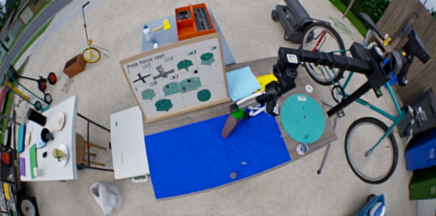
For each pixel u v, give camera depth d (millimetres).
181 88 706
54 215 928
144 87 655
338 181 1254
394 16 1196
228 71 879
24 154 594
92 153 1311
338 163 1334
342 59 472
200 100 765
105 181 1260
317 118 760
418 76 1070
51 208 962
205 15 1089
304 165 1351
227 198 1252
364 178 941
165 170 667
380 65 428
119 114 1162
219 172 667
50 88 1757
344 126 1499
